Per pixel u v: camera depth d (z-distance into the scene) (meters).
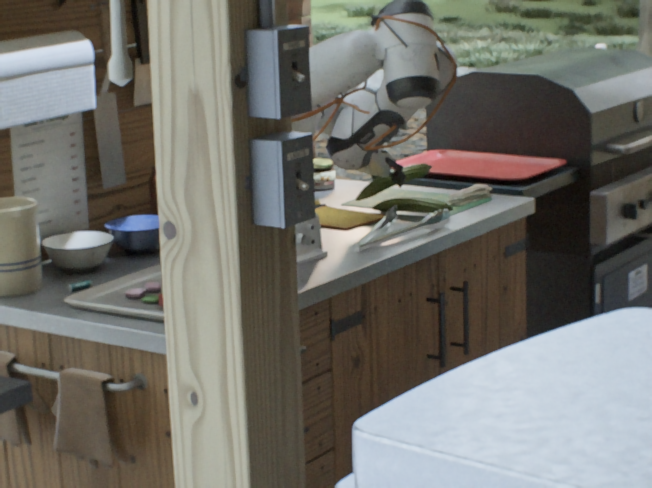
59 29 3.290
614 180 4.305
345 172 9.151
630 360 2.295
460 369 2.289
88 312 2.931
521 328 3.856
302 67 2.172
